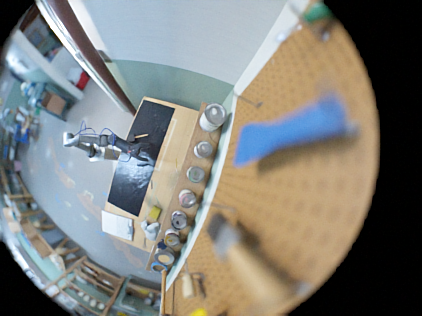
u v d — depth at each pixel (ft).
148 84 2.874
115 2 0.739
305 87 0.336
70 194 4.878
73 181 5.034
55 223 4.342
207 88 2.357
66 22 0.643
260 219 0.448
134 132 3.066
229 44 1.208
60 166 5.147
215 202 1.121
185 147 3.012
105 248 4.363
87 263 3.507
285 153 0.448
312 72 0.269
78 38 1.090
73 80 4.957
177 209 1.827
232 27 0.939
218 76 1.909
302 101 0.365
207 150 1.779
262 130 0.483
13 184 3.447
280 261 0.192
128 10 0.918
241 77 1.661
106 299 1.833
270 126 0.428
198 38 1.284
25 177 4.739
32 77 3.331
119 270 4.050
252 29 0.840
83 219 4.645
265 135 0.452
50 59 3.415
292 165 0.380
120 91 3.127
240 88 1.617
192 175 1.709
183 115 3.163
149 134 3.059
